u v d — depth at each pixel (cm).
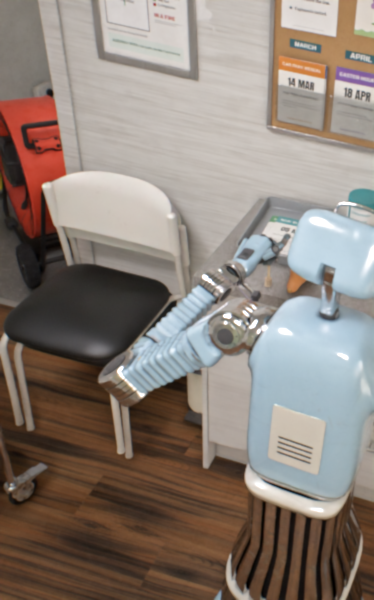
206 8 206.0
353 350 121.2
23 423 255.9
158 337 153.3
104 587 209.9
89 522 226.4
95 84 229.6
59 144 301.7
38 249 337.0
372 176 221.5
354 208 210.7
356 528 160.5
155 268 266.4
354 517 162.3
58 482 237.3
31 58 382.5
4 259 334.7
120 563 216.3
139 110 230.6
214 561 220.0
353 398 122.7
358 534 161.6
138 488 238.5
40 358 283.5
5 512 226.5
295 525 139.4
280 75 207.9
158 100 226.7
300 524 138.7
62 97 234.1
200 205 245.1
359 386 122.0
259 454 134.9
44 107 310.8
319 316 126.7
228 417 230.5
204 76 217.9
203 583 213.9
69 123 239.0
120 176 237.1
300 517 137.6
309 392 123.9
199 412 264.3
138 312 231.4
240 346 132.3
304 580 148.9
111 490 236.8
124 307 231.0
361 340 123.4
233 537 227.3
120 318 226.7
